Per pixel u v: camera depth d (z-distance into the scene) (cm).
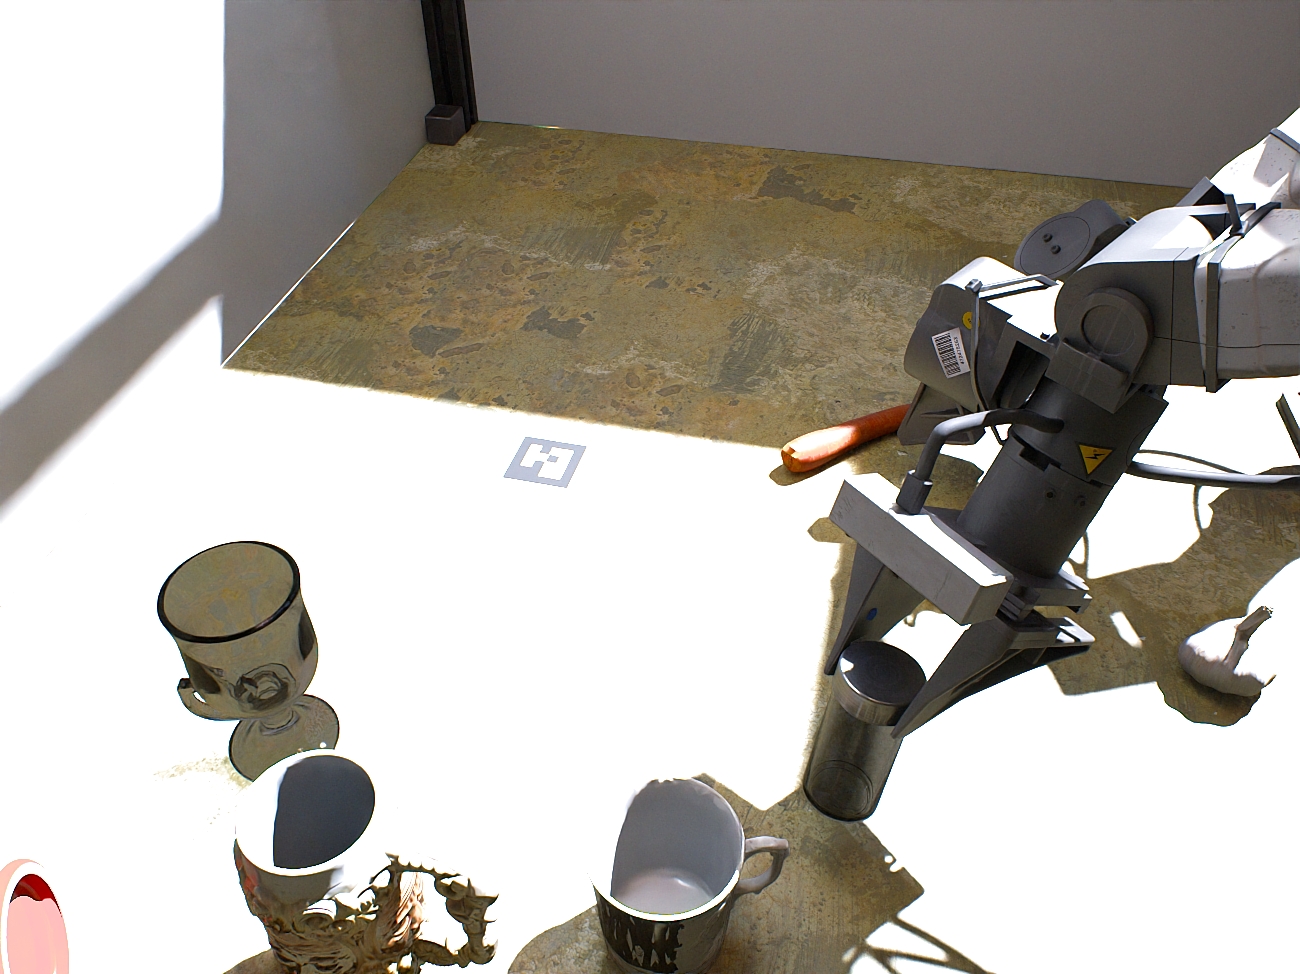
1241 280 44.6
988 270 57.0
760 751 72.8
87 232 86.1
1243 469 93.0
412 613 82.2
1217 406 99.4
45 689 77.4
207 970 62.4
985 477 57.9
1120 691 76.0
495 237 123.9
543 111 144.0
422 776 71.7
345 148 122.5
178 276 97.7
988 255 119.5
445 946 58.5
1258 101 122.5
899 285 115.2
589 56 137.8
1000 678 58.2
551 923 64.2
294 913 51.9
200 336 102.1
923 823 68.7
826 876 66.2
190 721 75.2
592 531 88.5
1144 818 68.7
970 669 54.3
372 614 82.2
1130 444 54.1
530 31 137.6
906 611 62.0
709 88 136.7
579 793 70.6
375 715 75.4
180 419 100.0
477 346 108.0
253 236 107.9
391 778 71.6
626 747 73.2
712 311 112.0
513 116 145.5
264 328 110.9
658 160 137.6
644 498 91.3
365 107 125.4
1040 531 55.5
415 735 74.1
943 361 57.5
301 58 111.3
